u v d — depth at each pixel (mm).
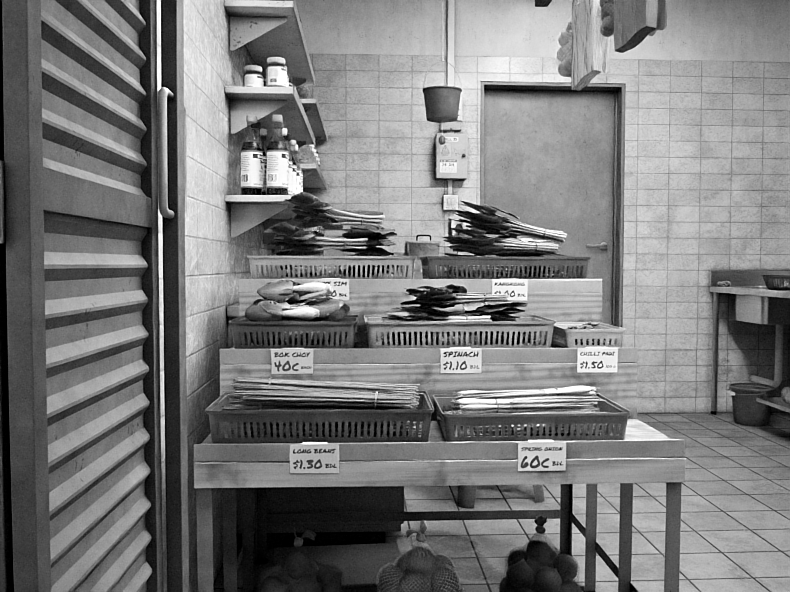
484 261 2107
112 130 888
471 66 4583
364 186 4583
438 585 1695
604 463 1539
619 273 4685
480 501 2967
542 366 1809
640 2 1555
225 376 1774
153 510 1016
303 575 1685
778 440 3996
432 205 4608
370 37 4546
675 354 4721
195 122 1960
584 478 1539
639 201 4668
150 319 1005
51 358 708
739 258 4714
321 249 2152
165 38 1015
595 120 4741
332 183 4574
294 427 1544
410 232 4609
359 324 2064
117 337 894
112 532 880
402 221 4604
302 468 1508
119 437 914
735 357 4741
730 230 4703
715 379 4684
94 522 810
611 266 4787
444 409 1802
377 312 2065
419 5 4552
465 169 4508
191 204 1917
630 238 4675
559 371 1811
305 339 1817
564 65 2141
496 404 1610
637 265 4685
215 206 2229
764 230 4714
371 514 2380
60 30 720
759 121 4682
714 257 4706
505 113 4713
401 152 4585
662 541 2535
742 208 4701
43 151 703
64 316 734
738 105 4671
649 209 4673
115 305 877
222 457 1511
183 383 1056
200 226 2024
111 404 886
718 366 4738
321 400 1575
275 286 1879
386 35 4550
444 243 4622
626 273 4684
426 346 1832
